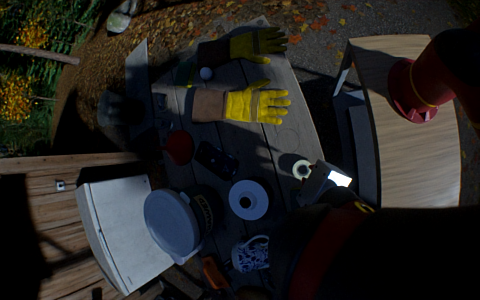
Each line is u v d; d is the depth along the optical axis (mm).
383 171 375
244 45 494
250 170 523
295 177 465
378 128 379
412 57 298
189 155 602
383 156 374
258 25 489
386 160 370
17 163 468
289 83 461
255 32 478
